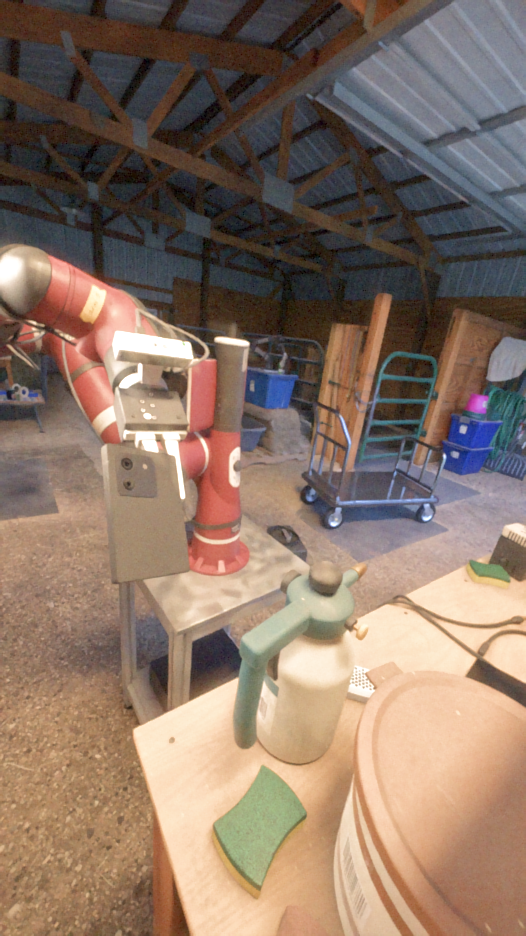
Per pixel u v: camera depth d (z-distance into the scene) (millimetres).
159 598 870
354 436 4164
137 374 460
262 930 328
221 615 859
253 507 3072
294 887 356
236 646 1374
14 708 1292
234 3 3116
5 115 4483
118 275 7705
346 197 5831
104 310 480
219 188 7184
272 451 4244
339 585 405
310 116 4633
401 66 1937
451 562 2671
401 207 5377
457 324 4302
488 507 3849
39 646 1542
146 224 7652
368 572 2399
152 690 1270
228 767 447
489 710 359
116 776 1144
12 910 859
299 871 368
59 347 767
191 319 8868
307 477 3096
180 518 402
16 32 2711
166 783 422
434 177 2971
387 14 1752
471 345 4723
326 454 4749
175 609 844
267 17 3351
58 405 5336
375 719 330
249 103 2791
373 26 1743
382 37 1681
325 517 2802
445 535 3080
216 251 8609
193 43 3313
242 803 392
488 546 2997
